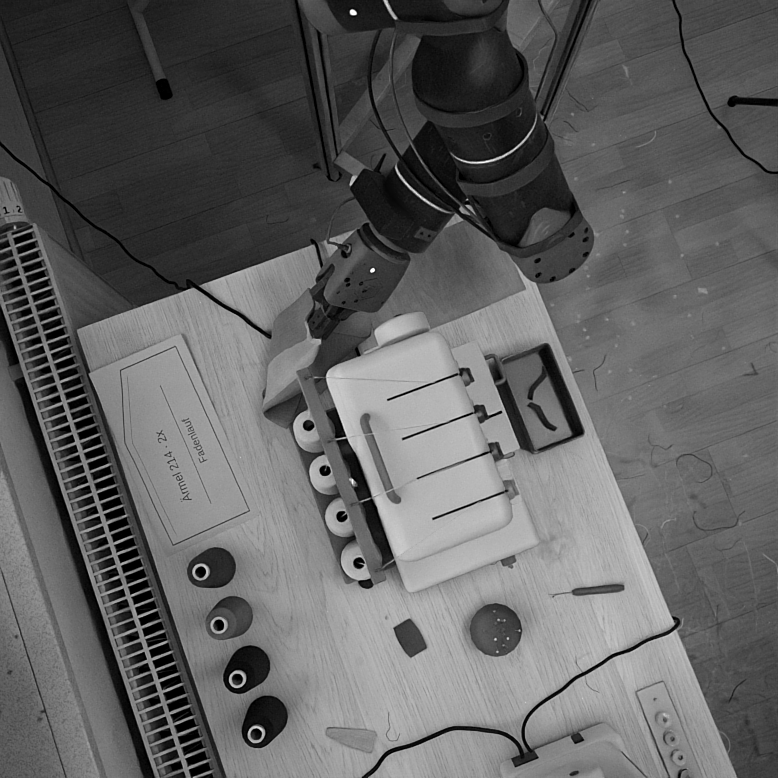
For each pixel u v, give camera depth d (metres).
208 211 2.155
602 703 1.282
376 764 1.265
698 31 2.219
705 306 2.127
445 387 1.054
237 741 1.274
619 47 2.213
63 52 2.208
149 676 1.405
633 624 1.296
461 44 0.819
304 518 1.315
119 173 2.167
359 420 1.049
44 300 1.399
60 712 1.110
